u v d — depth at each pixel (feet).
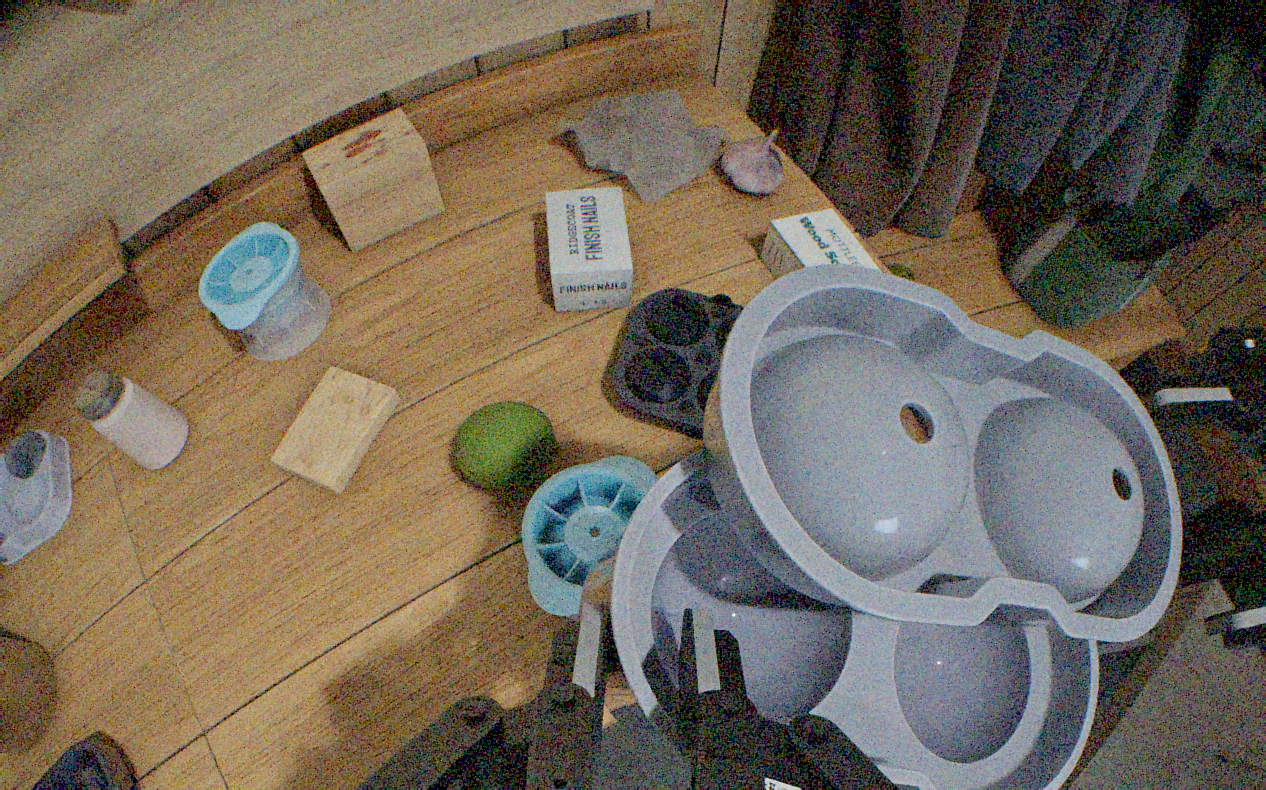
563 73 1.366
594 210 1.363
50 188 0.892
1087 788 1.791
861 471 0.463
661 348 1.398
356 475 1.552
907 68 1.102
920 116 1.266
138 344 1.539
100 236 1.091
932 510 0.484
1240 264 2.824
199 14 0.686
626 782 4.525
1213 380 0.519
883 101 1.334
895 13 0.994
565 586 1.288
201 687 1.570
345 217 1.376
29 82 0.583
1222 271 3.029
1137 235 2.572
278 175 1.328
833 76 1.315
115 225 1.135
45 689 1.517
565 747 0.433
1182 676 1.777
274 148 1.280
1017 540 0.566
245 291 1.301
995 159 1.711
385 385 1.483
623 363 1.437
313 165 1.235
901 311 0.480
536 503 1.284
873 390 0.445
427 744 0.452
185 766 1.576
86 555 1.561
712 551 0.685
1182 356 3.965
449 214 1.525
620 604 0.535
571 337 1.537
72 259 1.093
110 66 0.685
